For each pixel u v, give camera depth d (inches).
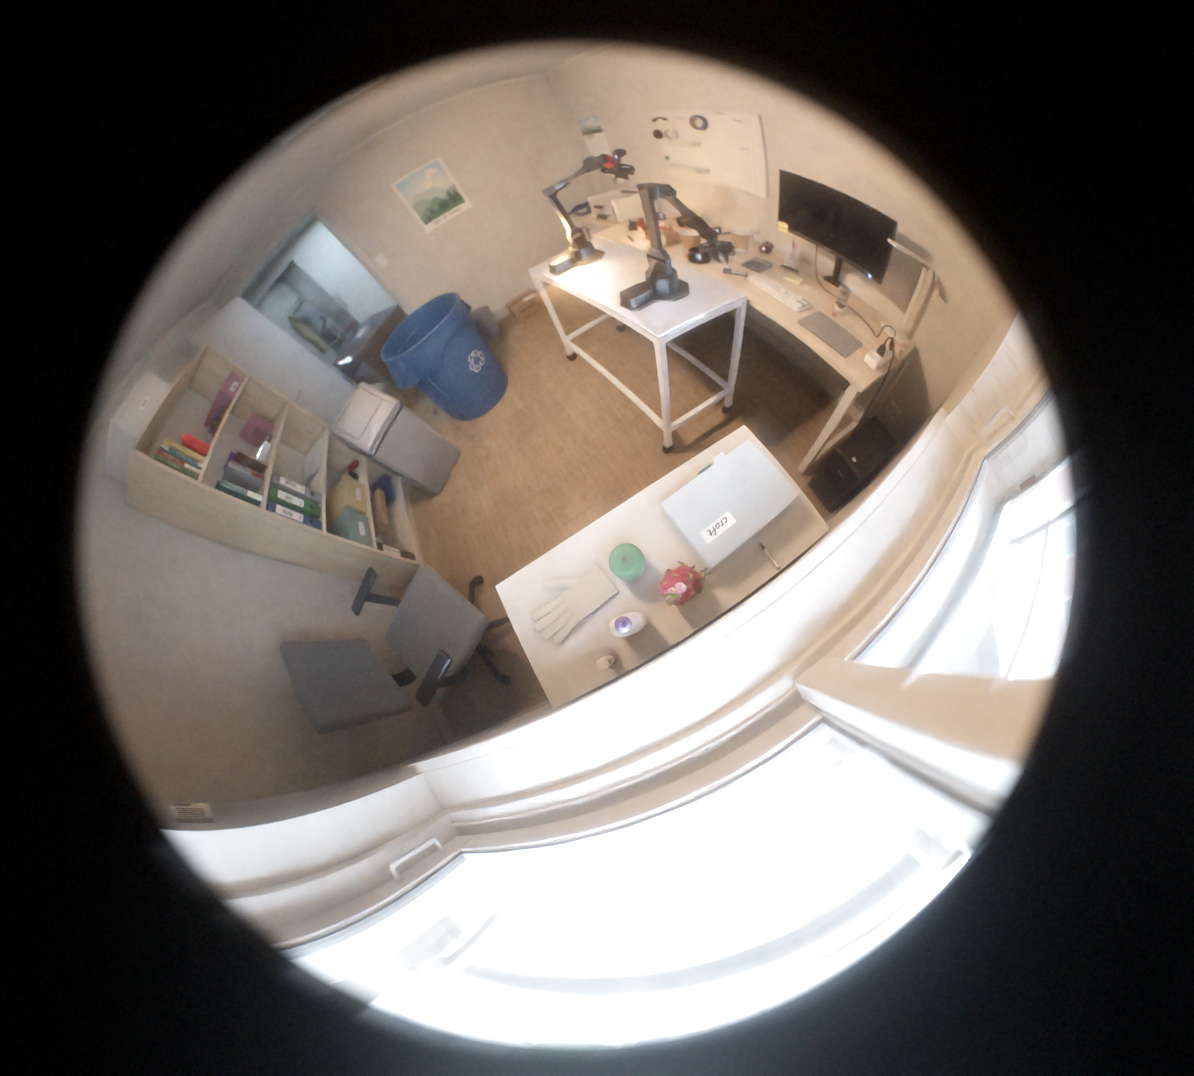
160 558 14.13
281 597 37.83
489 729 47.98
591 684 24.90
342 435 49.78
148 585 10.76
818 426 50.60
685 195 38.27
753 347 60.05
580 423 68.58
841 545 13.61
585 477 64.38
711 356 62.94
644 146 28.39
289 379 51.94
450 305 60.18
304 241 48.98
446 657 35.15
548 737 16.13
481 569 66.49
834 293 27.20
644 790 12.93
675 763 12.66
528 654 27.32
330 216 29.44
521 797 14.98
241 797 11.59
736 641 14.52
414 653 46.08
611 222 52.36
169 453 13.97
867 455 33.53
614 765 14.47
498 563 65.50
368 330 84.75
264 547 35.77
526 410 75.01
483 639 61.99
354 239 41.42
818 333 26.77
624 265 39.13
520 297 85.50
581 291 39.54
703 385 61.56
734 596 23.16
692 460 27.26
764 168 16.52
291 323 92.16
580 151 40.54
